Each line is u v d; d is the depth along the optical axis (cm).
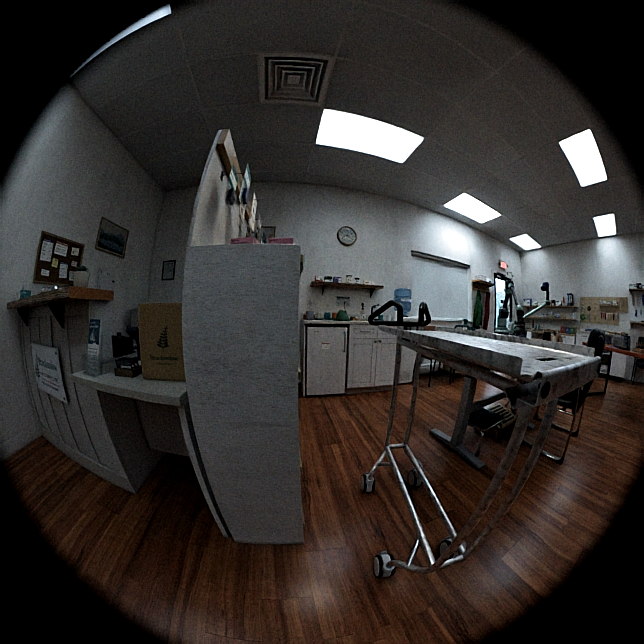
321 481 97.6
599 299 137.2
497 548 26.4
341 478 100.3
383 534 57.1
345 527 63.7
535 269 327.9
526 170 117.1
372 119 132.7
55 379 38.2
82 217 79.9
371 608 19.8
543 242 266.8
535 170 106.4
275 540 51.8
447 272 329.3
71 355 44.4
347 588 30.6
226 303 45.4
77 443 43.2
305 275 275.4
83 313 45.3
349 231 280.7
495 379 28.3
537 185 128.5
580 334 179.9
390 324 107.7
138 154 119.4
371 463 113.3
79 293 37.9
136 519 36.9
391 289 299.8
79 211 72.8
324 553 48.9
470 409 109.9
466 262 328.6
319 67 72.3
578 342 184.6
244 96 96.7
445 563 23.0
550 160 73.6
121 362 48.3
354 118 134.5
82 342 46.5
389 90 90.8
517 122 61.0
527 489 49.2
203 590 19.1
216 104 97.4
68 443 40.3
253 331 47.0
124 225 152.1
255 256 45.9
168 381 53.6
